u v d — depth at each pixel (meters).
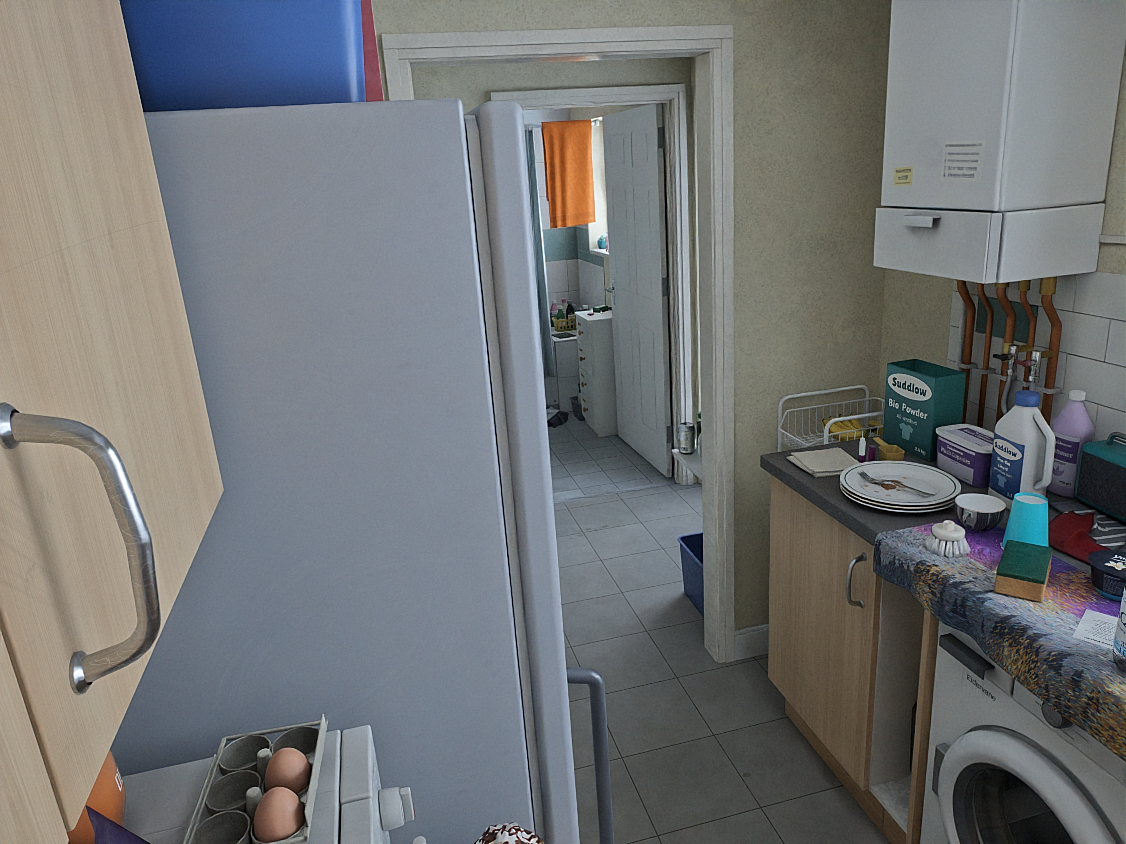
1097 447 1.713
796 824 2.090
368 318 0.783
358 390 0.800
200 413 0.698
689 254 3.981
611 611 3.152
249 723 0.871
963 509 1.684
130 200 0.576
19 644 0.329
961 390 2.054
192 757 0.865
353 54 0.783
